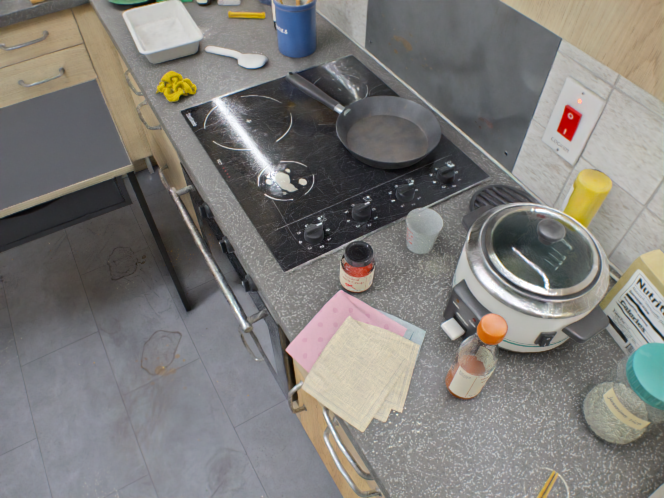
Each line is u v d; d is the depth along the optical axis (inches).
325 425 45.53
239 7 61.66
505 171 43.49
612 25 17.03
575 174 37.05
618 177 33.80
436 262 37.38
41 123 56.13
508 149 42.25
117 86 77.94
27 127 55.70
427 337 33.51
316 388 31.20
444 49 44.02
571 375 31.85
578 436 29.41
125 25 58.96
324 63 53.35
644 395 24.66
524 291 28.08
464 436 29.44
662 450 28.82
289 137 45.70
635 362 25.32
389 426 29.79
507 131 41.46
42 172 51.09
